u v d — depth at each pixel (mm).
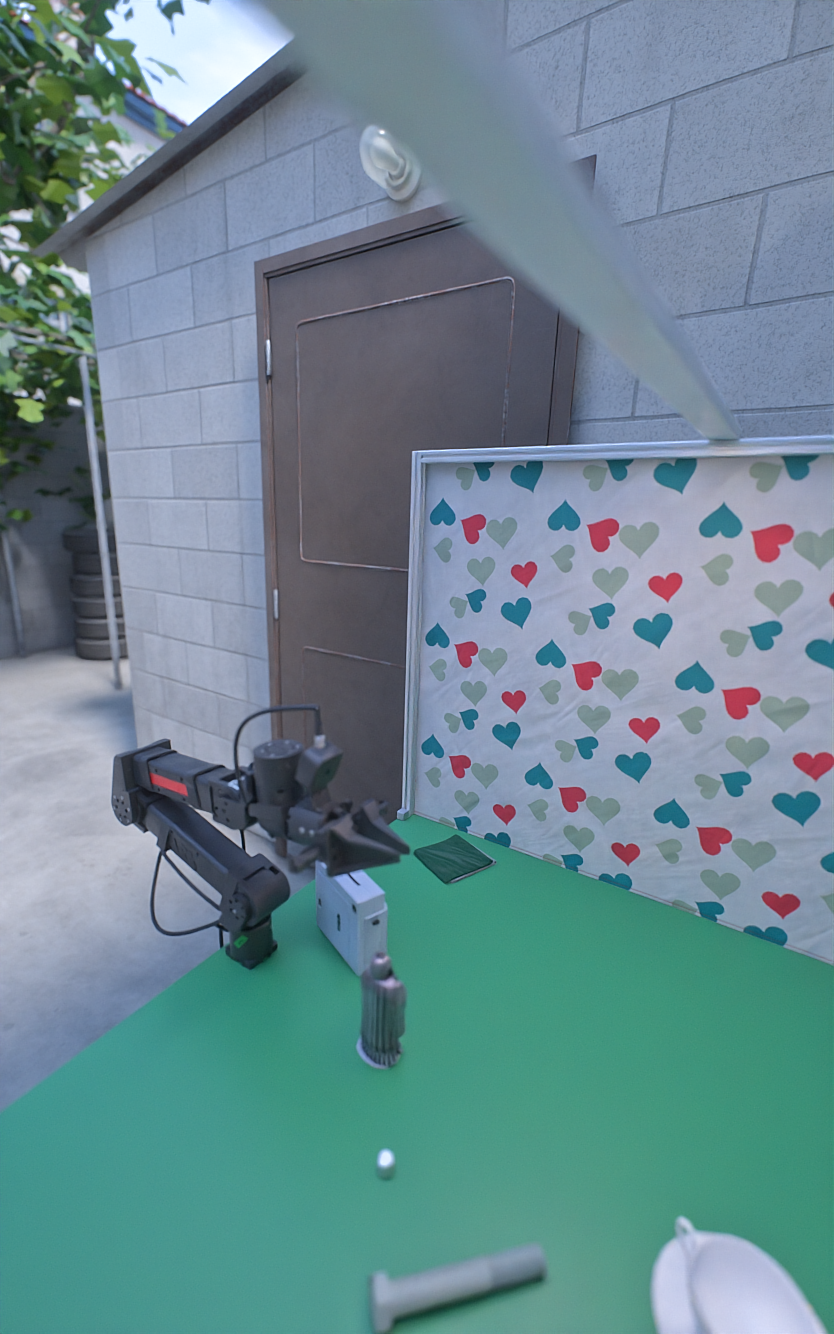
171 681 2664
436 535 1060
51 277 4549
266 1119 608
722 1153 590
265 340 1857
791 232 1129
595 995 776
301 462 1886
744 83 1124
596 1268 498
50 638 5591
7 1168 560
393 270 1562
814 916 842
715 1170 574
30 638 5441
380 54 135
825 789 801
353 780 2057
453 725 1128
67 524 5538
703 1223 532
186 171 1969
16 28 5113
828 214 1095
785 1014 756
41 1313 462
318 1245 507
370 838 675
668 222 1236
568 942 871
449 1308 471
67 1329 453
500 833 1119
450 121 157
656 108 1208
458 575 1052
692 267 1228
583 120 1286
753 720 833
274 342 1846
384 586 1802
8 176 4949
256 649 2280
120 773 862
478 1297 477
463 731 1118
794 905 854
